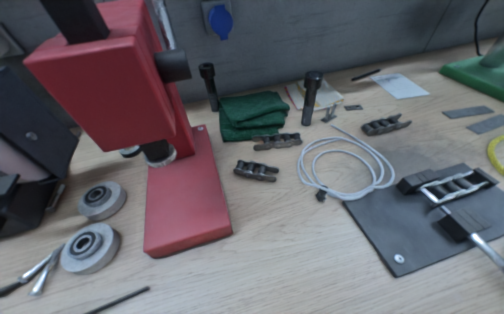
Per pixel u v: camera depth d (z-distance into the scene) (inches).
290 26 22.89
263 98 22.97
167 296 11.72
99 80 6.64
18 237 14.88
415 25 27.38
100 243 13.17
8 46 16.94
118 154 20.21
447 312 10.39
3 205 13.54
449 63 25.66
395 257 11.87
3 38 16.54
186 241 12.62
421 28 27.98
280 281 11.84
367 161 17.41
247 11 20.67
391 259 11.86
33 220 15.01
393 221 13.36
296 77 27.86
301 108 22.88
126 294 11.94
